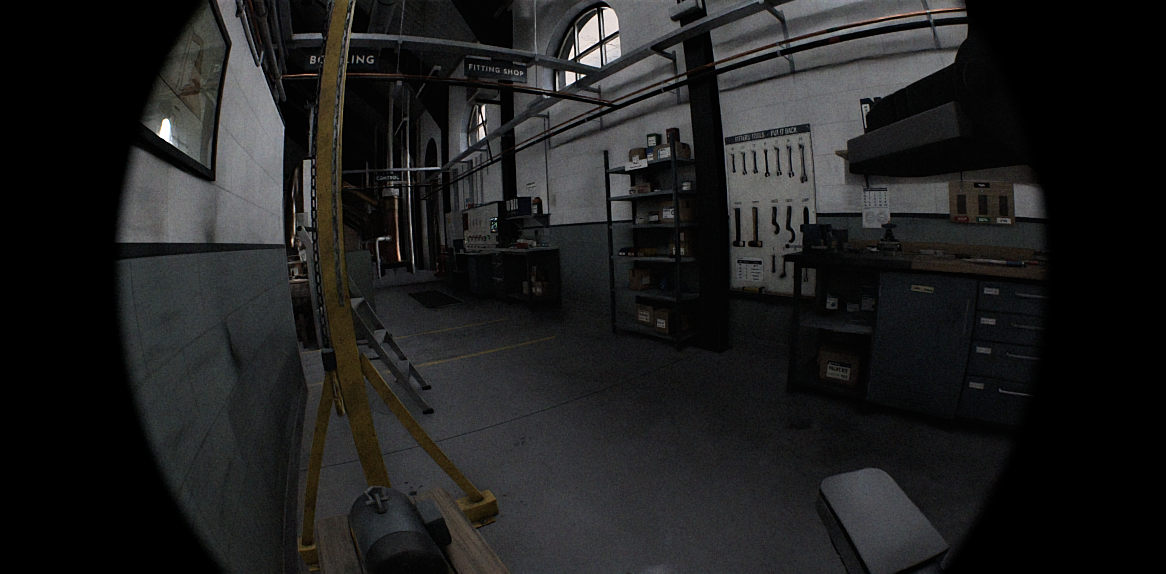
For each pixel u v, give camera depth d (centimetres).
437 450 119.4
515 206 580.3
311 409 213.8
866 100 177.4
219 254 90.7
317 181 91.4
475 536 77.6
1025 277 91.0
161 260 48.6
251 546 57.9
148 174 40.6
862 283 217.9
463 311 541.7
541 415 222.3
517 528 125.0
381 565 49.6
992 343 109.3
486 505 128.9
